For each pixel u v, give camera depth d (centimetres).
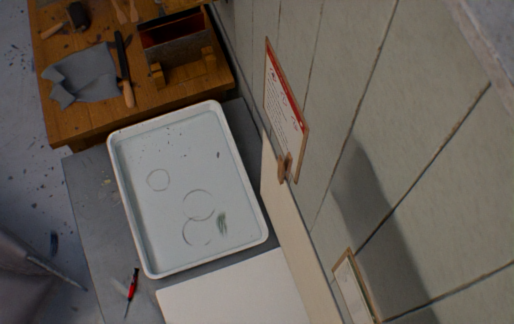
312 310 76.3
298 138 116.8
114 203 156.3
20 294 183.1
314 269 64.4
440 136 54.8
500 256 49.0
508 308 49.4
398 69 59.4
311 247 61.8
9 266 171.1
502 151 43.7
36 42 171.6
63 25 170.6
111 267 149.4
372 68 66.9
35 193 246.3
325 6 74.8
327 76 85.1
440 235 62.3
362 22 64.4
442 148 56.3
